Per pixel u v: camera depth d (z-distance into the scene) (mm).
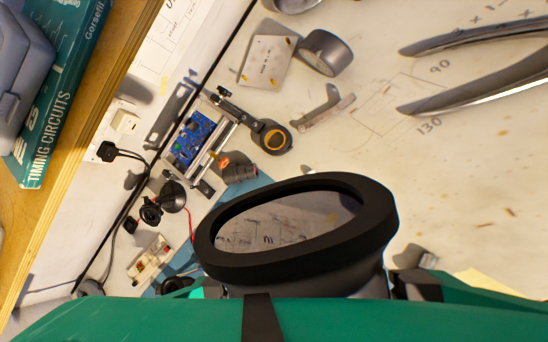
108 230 862
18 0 332
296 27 492
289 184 145
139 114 606
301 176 145
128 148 662
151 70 539
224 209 155
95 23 237
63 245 774
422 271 100
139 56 500
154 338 81
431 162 374
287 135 491
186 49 550
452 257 362
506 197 338
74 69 253
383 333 60
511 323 58
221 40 591
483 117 349
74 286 988
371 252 84
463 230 356
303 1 482
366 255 84
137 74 527
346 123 441
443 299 90
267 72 524
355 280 93
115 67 238
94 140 560
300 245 93
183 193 661
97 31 243
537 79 320
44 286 864
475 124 352
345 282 93
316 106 472
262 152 542
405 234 390
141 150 695
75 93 270
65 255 814
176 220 683
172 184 682
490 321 59
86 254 882
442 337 56
